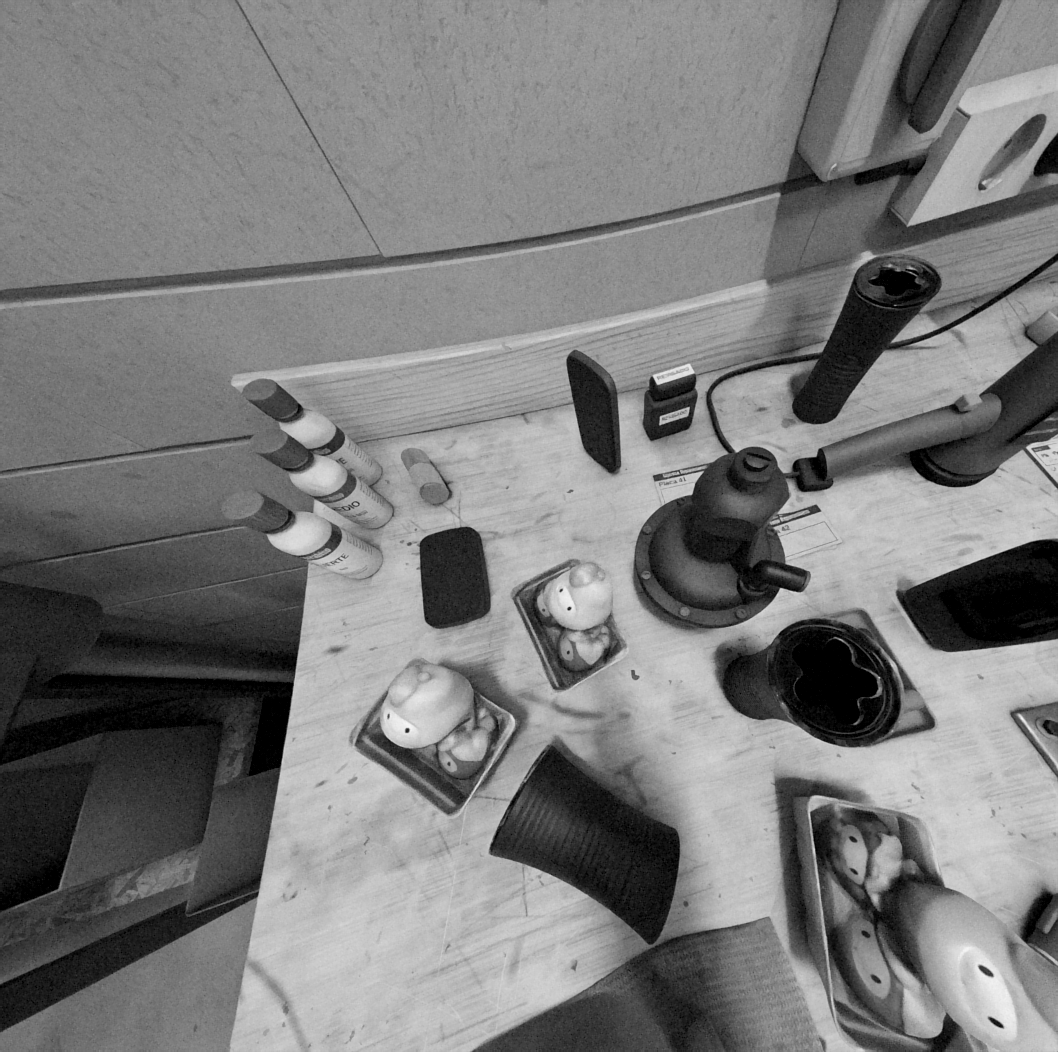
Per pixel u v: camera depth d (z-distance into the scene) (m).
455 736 0.232
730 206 0.322
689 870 0.248
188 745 0.891
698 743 0.278
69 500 0.425
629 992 0.227
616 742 0.280
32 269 0.266
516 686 0.299
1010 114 0.296
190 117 0.226
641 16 0.232
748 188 0.314
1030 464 0.372
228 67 0.215
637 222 0.314
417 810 0.267
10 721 0.300
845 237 0.372
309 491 0.303
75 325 0.295
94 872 0.720
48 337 0.299
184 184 0.246
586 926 0.239
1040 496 0.357
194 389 0.348
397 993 0.232
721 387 0.434
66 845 0.839
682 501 0.285
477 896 0.247
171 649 0.479
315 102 0.229
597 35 0.233
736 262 0.360
